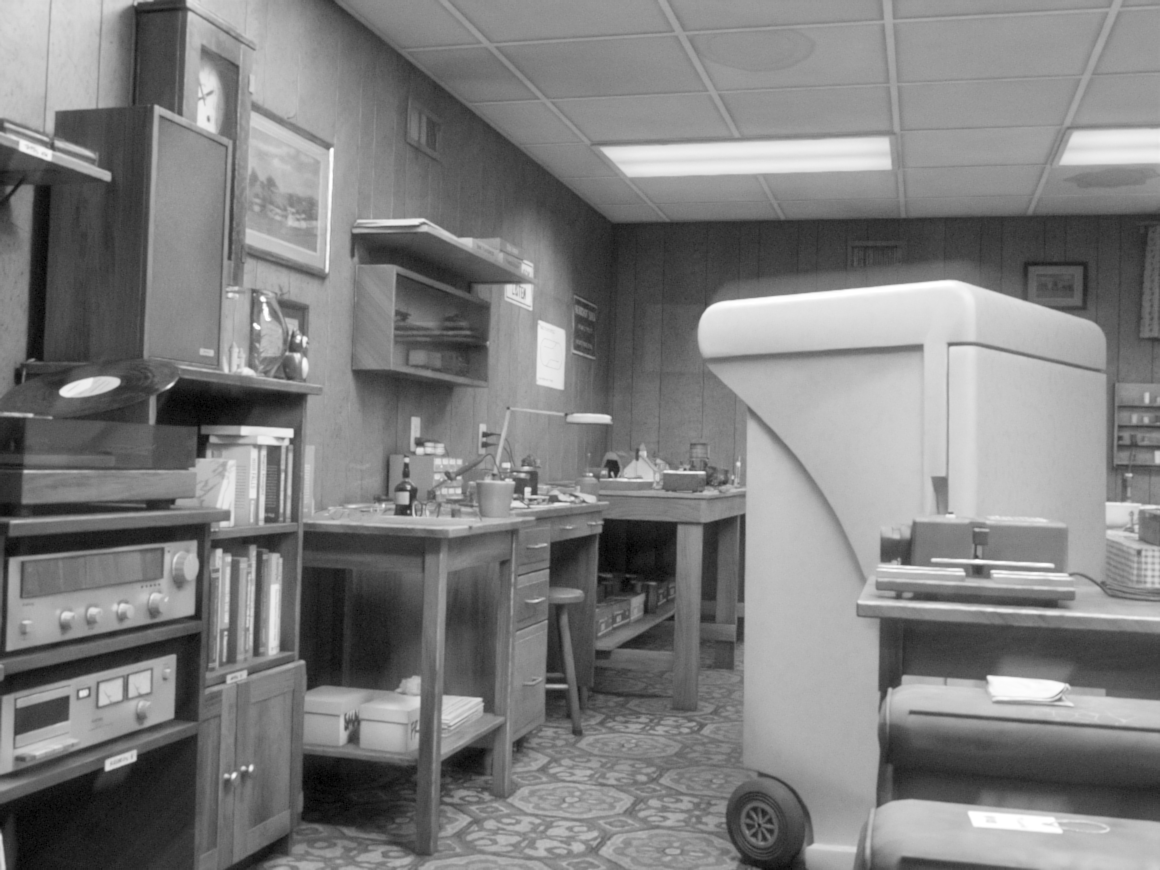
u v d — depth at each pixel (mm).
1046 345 2821
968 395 2528
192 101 2649
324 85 3502
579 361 6168
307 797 3270
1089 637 1754
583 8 3557
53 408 2041
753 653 2877
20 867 2230
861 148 4977
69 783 2208
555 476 5809
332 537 2921
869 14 3527
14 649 1705
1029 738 1528
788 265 6506
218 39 2740
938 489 2585
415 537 2866
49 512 1873
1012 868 952
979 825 1022
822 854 2700
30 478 1722
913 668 1816
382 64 3870
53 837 2213
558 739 4048
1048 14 3475
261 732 2627
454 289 4151
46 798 2220
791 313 2807
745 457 6532
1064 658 1762
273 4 3218
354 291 3720
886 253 6377
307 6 3394
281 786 2715
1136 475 6029
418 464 3929
